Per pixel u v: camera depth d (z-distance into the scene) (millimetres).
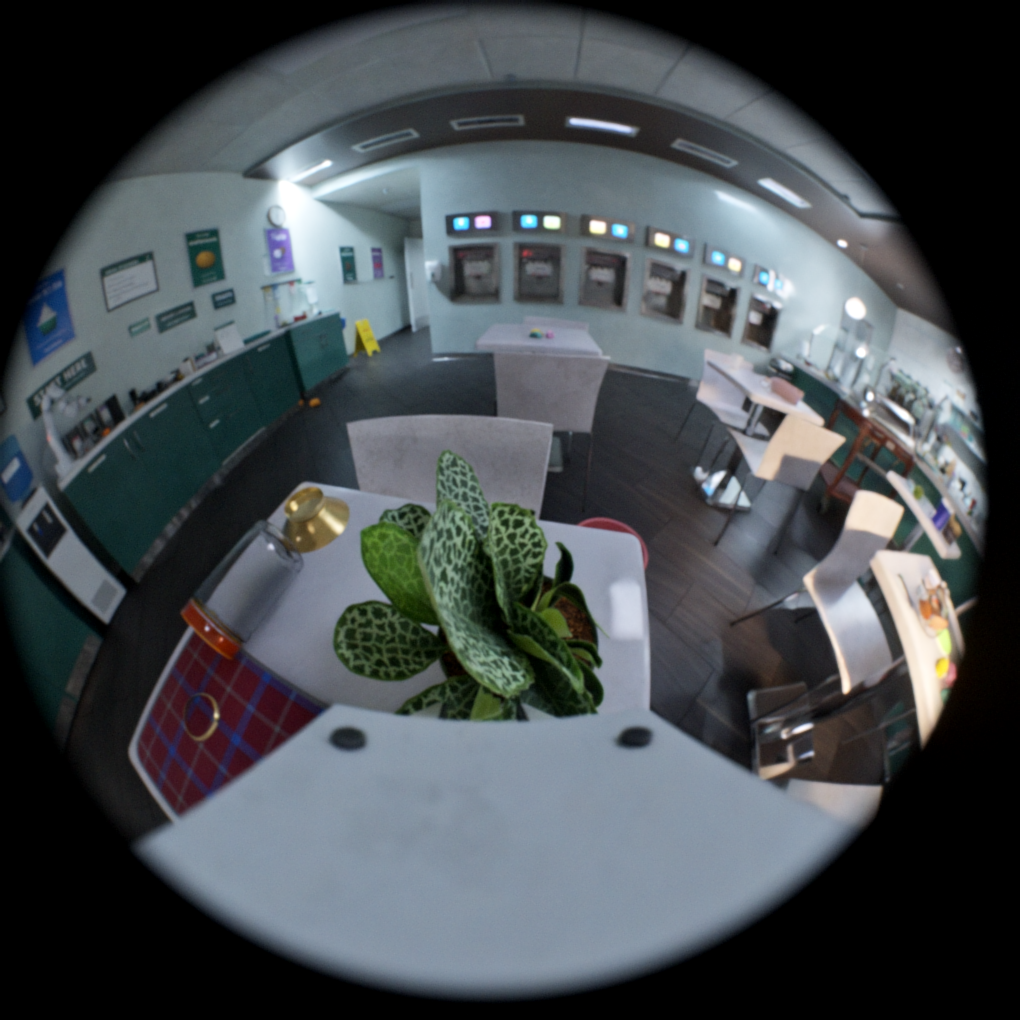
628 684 229
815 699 539
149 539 1121
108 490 783
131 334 889
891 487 945
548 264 2808
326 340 2969
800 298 1824
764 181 845
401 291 5307
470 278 3127
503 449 599
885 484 1027
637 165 1553
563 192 2020
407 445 623
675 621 994
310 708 206
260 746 164
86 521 611
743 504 1444
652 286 2685
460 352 3590
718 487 1572
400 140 1445
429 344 4473
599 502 1538
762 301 2250
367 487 662
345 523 396
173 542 1304
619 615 287
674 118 637
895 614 168
